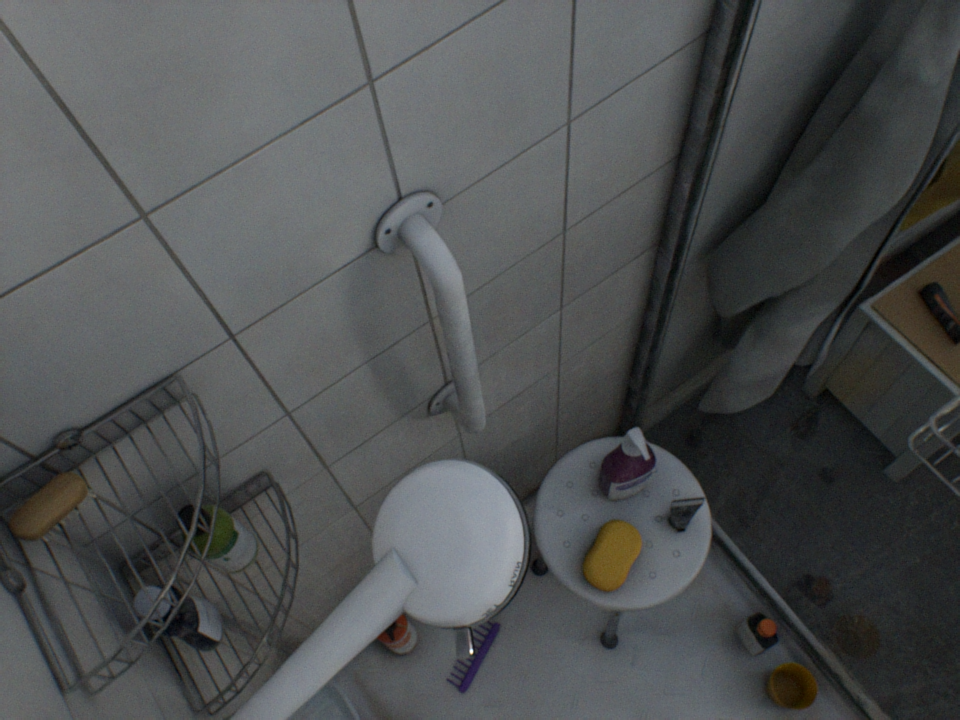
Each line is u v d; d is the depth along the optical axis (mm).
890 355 1875
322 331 972
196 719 1037
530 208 1040
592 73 908
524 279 1174
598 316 1443
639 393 1833
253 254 804
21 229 639
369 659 1990
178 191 695
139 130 632
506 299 1188
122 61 585
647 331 1596
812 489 2153
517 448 1729
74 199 645
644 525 1619
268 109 686
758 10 1011
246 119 680
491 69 807
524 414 1597
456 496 518
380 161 811
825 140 1307
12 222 631
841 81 1248
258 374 964
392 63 727
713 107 1054
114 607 1012
